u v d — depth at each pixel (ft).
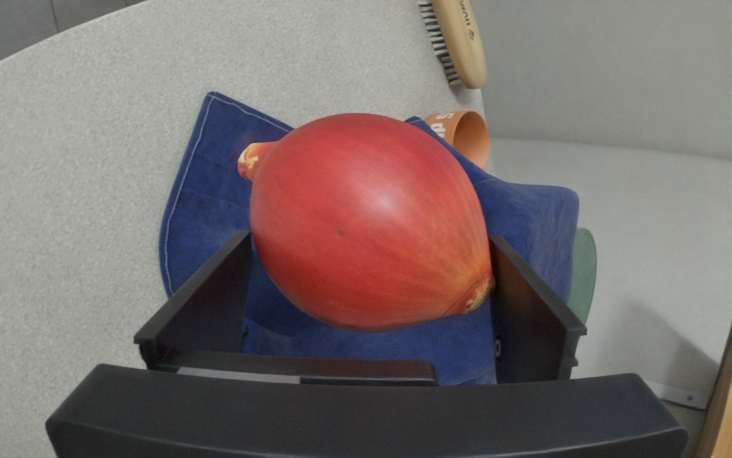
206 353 0.285
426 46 1.621
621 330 2.034
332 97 1.350
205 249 1.069
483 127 1.687
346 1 1.323
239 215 1.171
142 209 0.989
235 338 0.448
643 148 3.718
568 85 3.930
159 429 0.189
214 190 1.108
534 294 0.360
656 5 2.994
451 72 1.734
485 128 1.686
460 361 1.133
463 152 1.771
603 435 0.190
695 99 3.161
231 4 1.056
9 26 2.545
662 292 2.161
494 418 0.211
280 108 1.226
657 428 0.188
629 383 0.232
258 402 0.220
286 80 1.224
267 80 1.180
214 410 0.209
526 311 0.377
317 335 1.289
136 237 0.986
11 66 0.695
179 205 1.044
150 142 0.978
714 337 1.772
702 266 2.220
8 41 2.575
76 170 0.856
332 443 0.193
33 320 0.811
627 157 3.654
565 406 0.217
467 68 1.619
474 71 1.644
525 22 3.880
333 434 0.199
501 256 0.461
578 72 3.799
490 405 0.222
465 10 1.545
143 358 0.272
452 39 1.558
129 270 0.982
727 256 2.212
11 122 0.723
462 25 1.543
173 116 1.008
